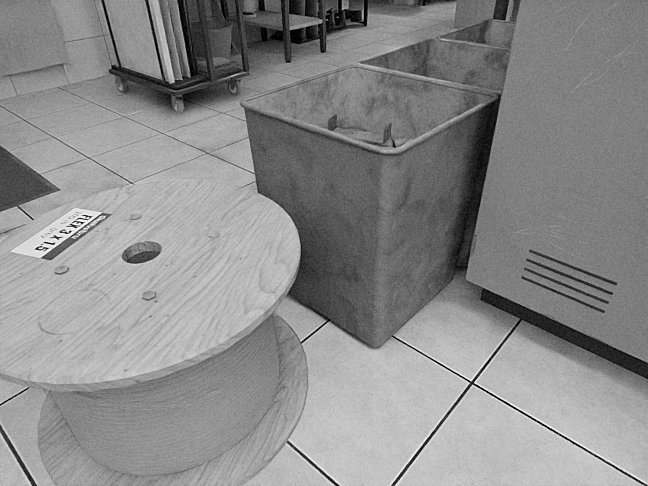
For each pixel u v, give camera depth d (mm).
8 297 599
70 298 595
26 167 1613
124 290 606
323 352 903
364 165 684
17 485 703
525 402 803
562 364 869
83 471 699
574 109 667
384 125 1019
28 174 1564
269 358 746
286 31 2621
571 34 629
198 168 1586
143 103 2164
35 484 705
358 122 1066
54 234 718
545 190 748
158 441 648
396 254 777
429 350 902
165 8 1844
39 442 740
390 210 704
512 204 797
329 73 965
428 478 698
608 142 656
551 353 891
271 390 782
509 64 700
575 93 657
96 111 2085
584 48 626
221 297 591
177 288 607
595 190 696
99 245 692
